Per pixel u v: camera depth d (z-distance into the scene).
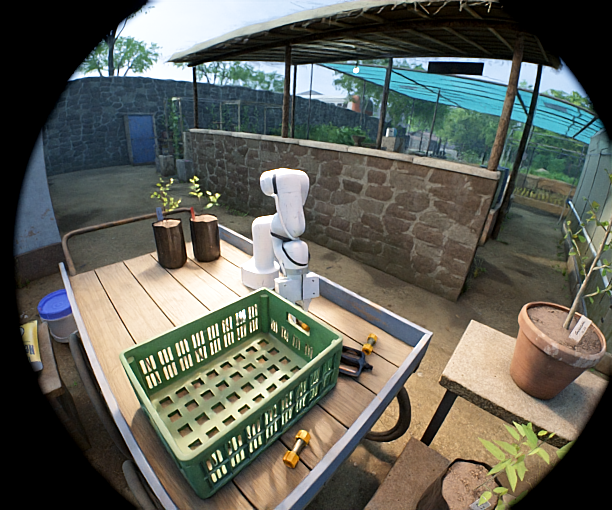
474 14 1.627
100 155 7.181
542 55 2.779
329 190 3.050
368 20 2.270
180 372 0.651
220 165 4.358
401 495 0.579
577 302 0.498
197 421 0.575
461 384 0.588
